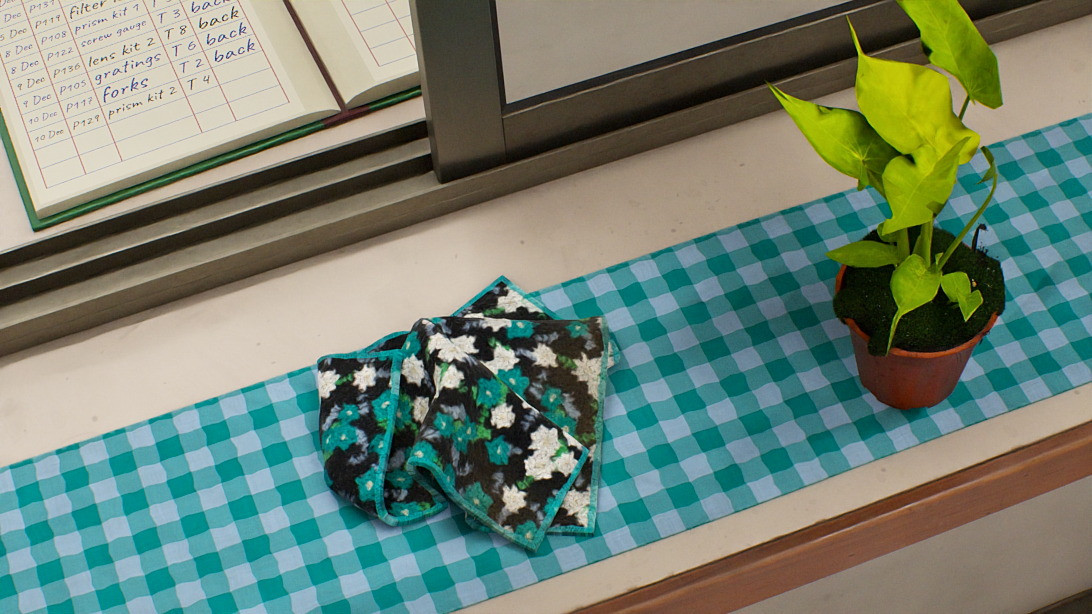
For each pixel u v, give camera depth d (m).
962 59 0.998
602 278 1.157
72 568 1.049
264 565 1.043
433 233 1.190
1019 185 1.183
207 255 1.174
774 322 1.127
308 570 1.039
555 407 1.084
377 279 1.169
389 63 1.264
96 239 1.189
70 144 1.243
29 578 1.046
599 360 1.095
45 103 1.269
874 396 1.089
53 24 1.320
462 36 1.111
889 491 1.048
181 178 1.233
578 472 1.059
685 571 1.026
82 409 1.120
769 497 1.050
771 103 1.231
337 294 1.164
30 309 1.156
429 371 1.064
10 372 1.141
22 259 1.180
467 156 1.182
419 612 1.019
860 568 1.763
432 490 1.040
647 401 1.097
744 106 1.224
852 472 1.058
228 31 1.301
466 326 1.096
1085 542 1.897
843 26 1.217
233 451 1.093
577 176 1.212
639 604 1.014
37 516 1.072
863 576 1.776
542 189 1.207
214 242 1.181
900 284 0.976
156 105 1.260
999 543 1.829
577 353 1.095
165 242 1.174
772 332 1.123
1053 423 1.069
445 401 1.033
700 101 1.220
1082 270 1.137
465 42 1.115
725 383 1.101
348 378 1.085
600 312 1.140
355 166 1.214
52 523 1.069
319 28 1.295
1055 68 1.248
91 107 1.263
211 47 1.292
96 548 1.056
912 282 0.984
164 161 1.227
